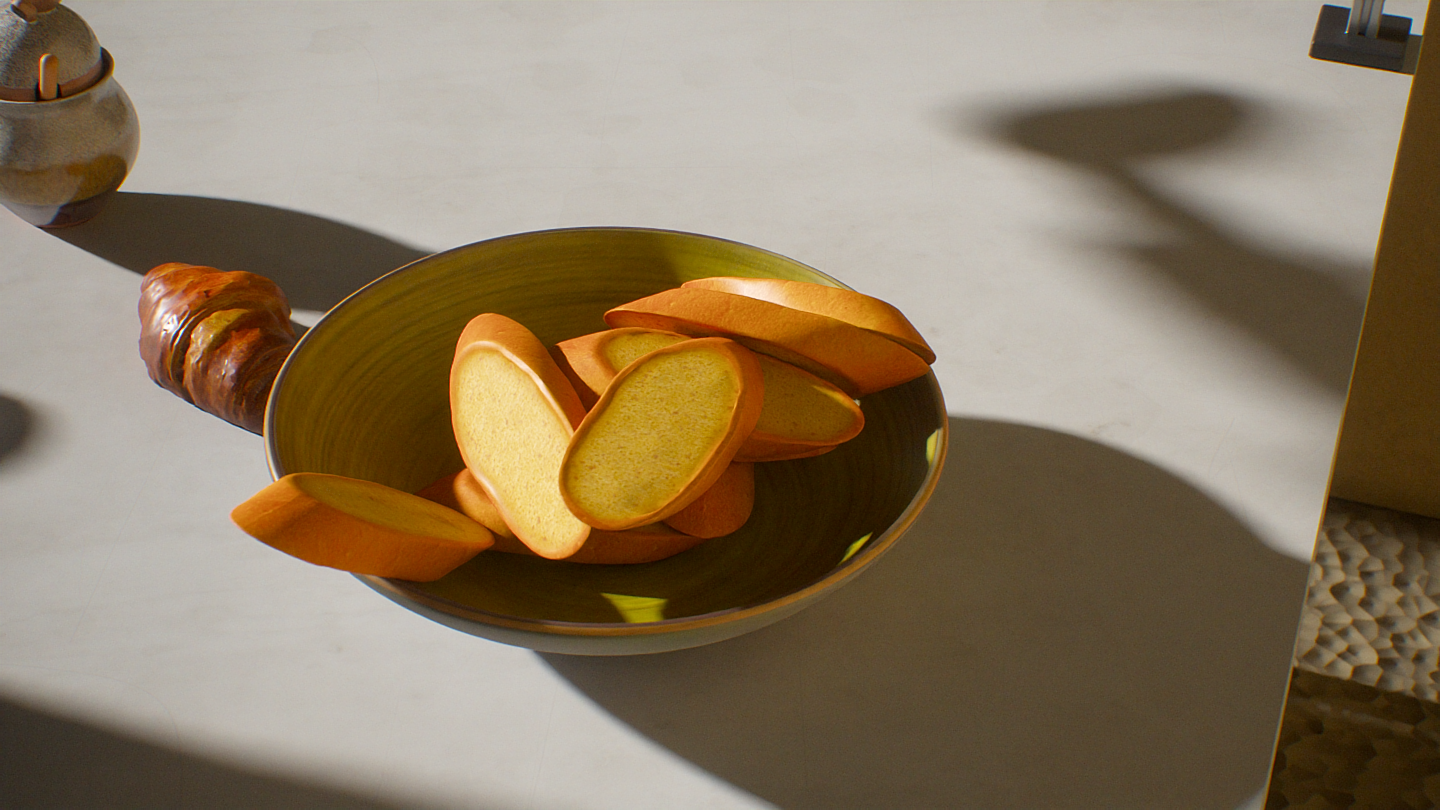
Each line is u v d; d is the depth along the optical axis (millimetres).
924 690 1068
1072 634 1102
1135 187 1431
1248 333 1308
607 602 1087
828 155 1451
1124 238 1384
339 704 1050
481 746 1031
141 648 1076
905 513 1051
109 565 1122
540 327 1225
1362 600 2401
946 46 1571
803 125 1480
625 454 1026
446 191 1404
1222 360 1286
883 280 1340
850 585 1125
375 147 1442
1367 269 1364
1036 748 1041
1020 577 1134
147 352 1227
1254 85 1539
